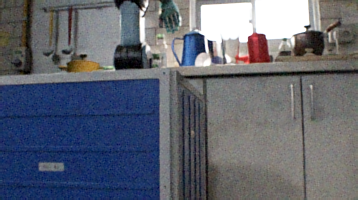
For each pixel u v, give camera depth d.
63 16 2.489
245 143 1.650
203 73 1.694
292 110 1.600
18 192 0.931
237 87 1.684
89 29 2.448
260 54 1.724
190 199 1.050
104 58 2.408
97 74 0.930
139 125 0.901
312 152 1.601
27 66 2.435
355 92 1.603
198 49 1.876
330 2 2.232
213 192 1.645
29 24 2.524
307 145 1.608
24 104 0.956
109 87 0.925
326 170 1.584
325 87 1.625
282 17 2.333
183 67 1.711
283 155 1.619
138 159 0.892
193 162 1.121
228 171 1.646
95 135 0.916
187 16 2.358
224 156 1.657
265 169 1.623
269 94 1.659
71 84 0.942
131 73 0.917
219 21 2.432
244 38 2.394
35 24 2.515
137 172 0.889
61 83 0.946
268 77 1.668
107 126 0.914
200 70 1.698
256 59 1.714
